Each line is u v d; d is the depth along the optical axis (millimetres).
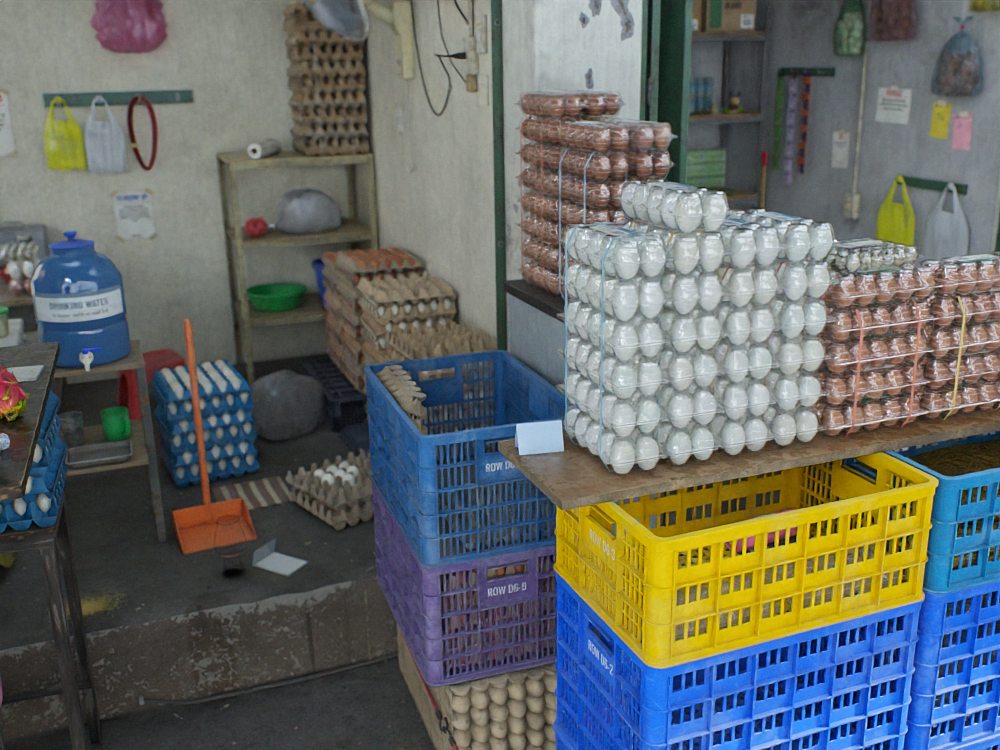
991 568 2010
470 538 2414
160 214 4848
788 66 5239
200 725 2858
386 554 2873
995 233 4031
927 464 2333
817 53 5021
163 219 4859
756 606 1803
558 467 1932
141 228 4831
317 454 3979
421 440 2305
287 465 3877
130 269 4867
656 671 1756
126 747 2772
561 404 2548
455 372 2920
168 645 2890
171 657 2904
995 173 4118
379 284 3934
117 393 4750
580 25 2854
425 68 3857
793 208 5343
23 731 2803
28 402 2071
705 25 5220
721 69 5720
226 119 4840
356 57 4554
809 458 1964
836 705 2244
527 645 2575
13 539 2265
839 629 1888
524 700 2590
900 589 1931
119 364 3089
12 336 3454
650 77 3287
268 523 3398
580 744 2098
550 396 2615
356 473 3494
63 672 2394
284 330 5218
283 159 4551
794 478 2273
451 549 2405
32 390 2145
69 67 4541
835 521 2167
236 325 5099
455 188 3705
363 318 4012
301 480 3513
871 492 2050
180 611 2886
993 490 1948
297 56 4467
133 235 4826
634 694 1828
